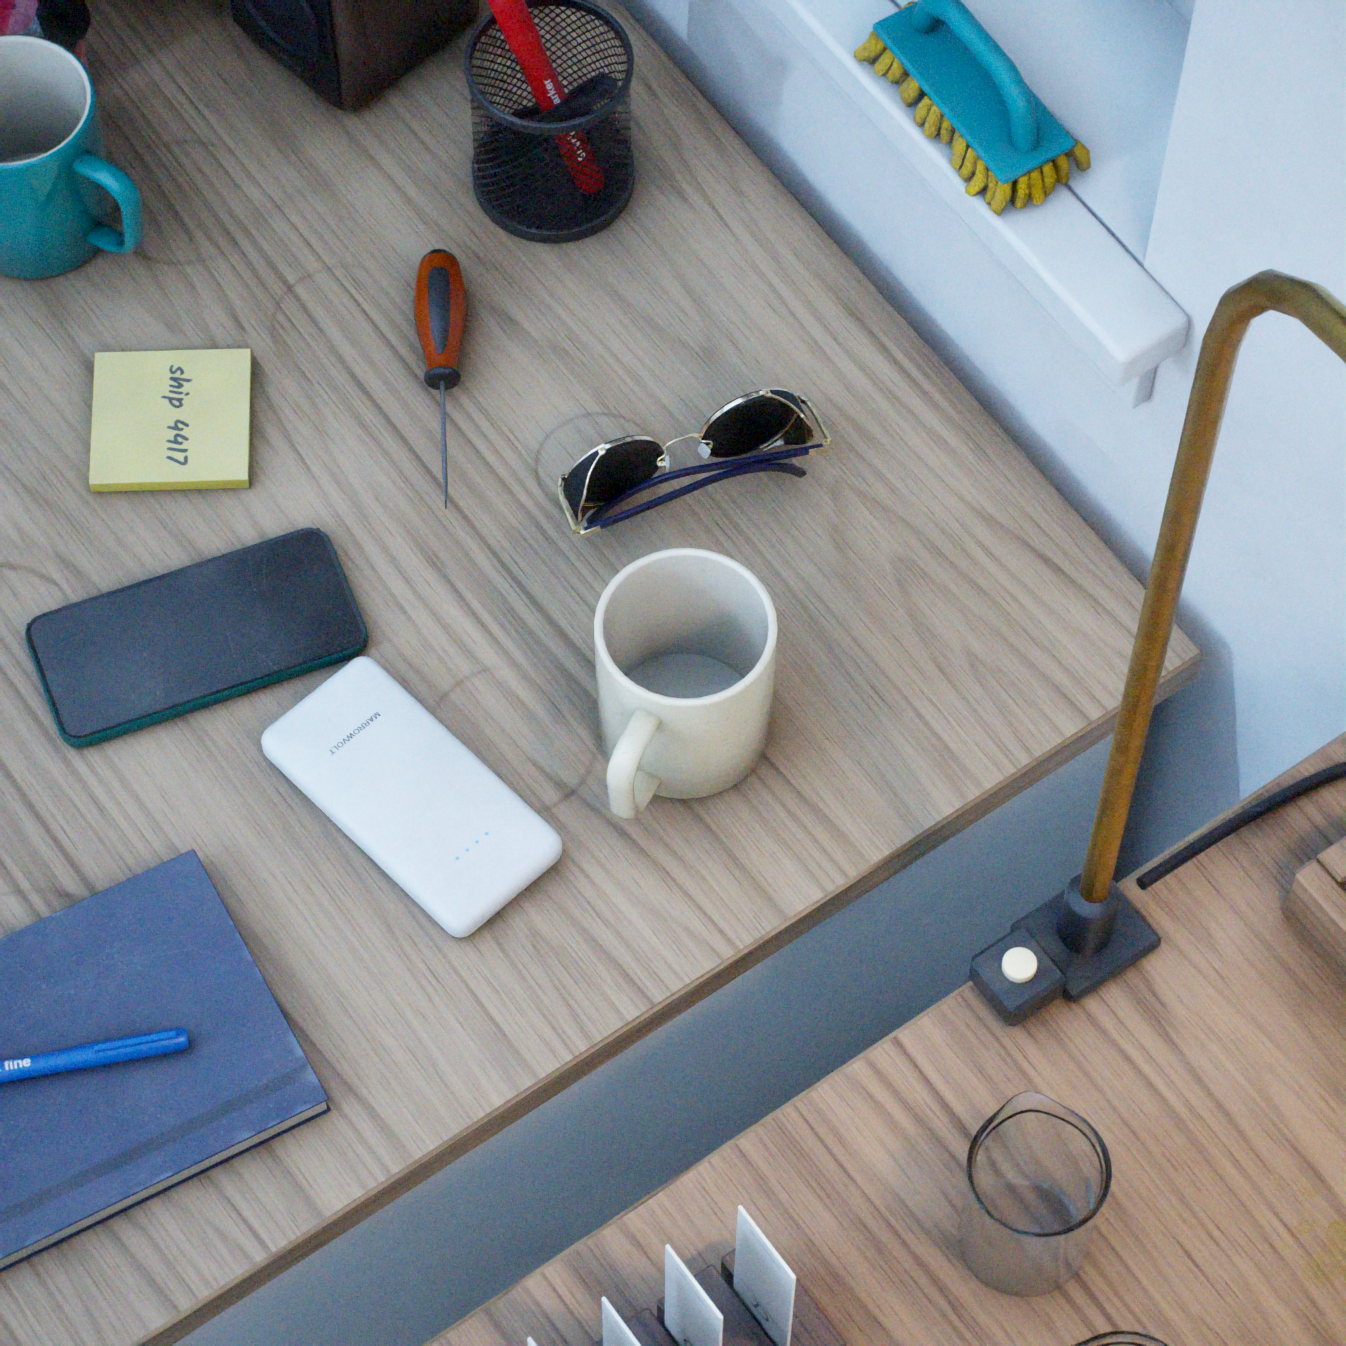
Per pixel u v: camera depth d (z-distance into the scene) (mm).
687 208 1940
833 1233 1505
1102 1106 1532
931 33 1728
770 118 1963
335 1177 1685
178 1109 1685
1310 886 1537
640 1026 1730
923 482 1862
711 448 1842
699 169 1952
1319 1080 1538
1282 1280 1497
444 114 1968
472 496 1856
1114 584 1835
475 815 1754
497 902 1736
